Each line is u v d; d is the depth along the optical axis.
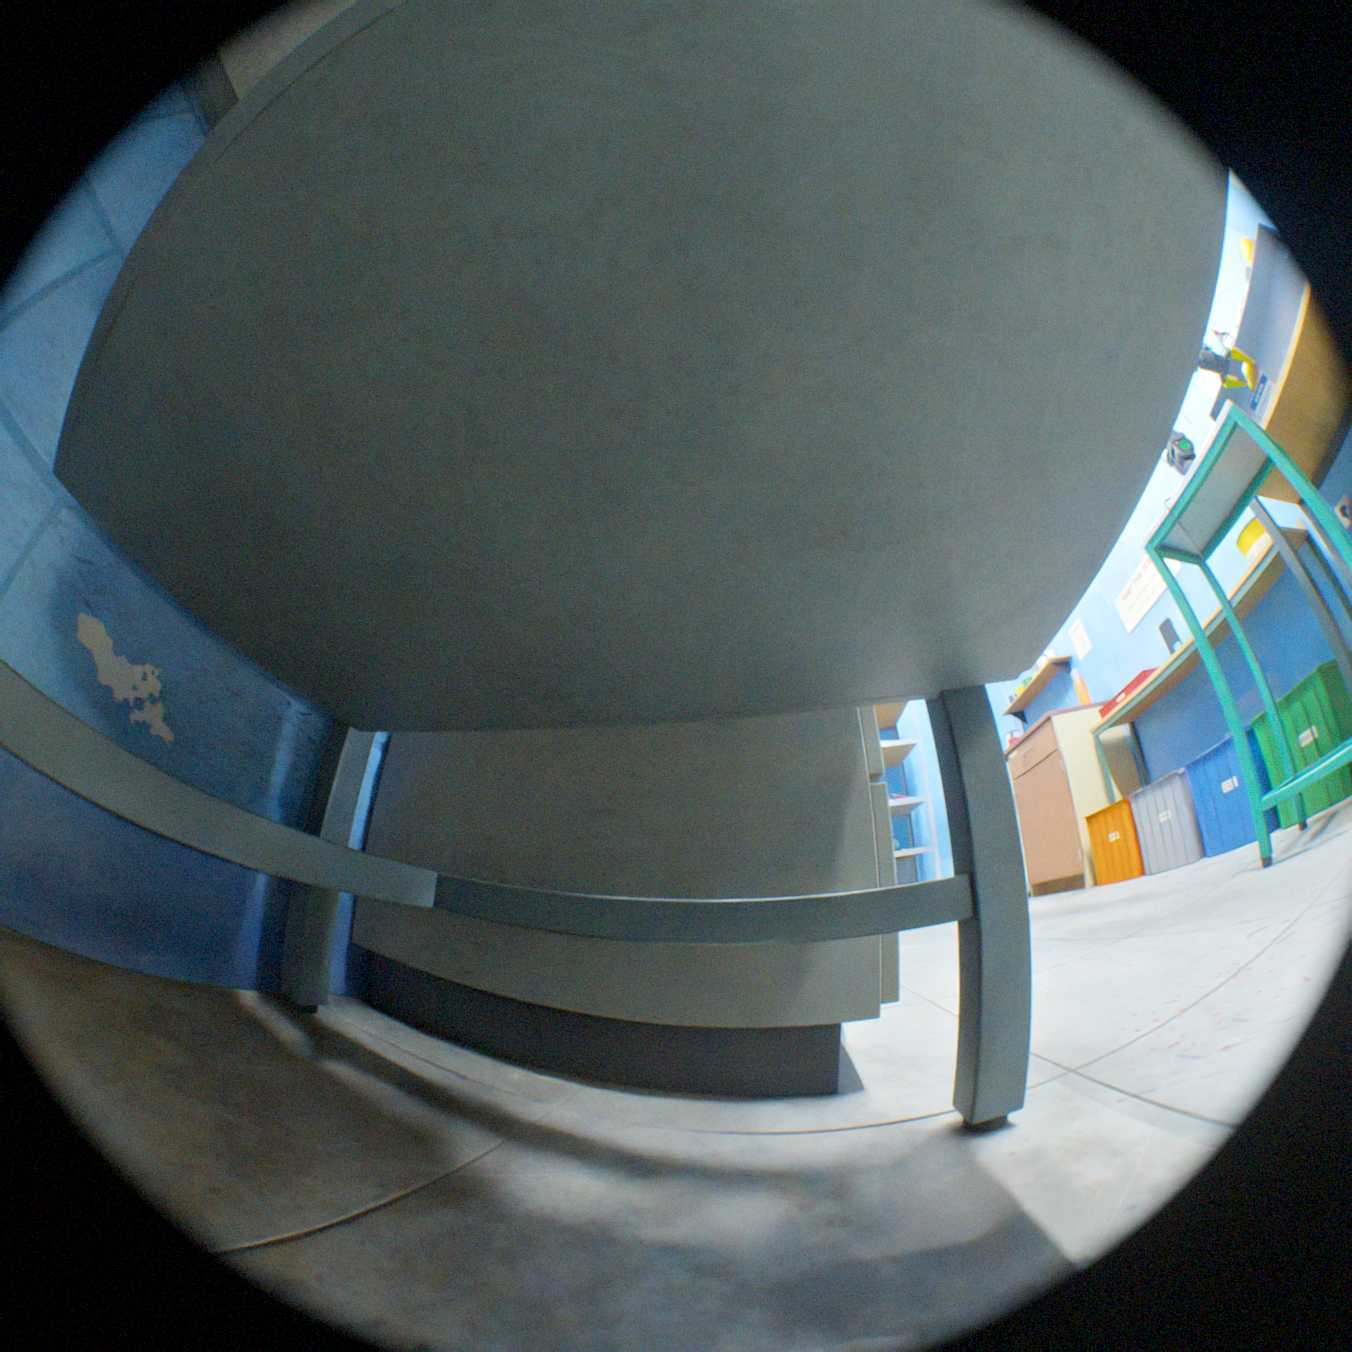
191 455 0.114
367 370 0.104
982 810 0.227
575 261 0.084
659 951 0.327
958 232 0.061
